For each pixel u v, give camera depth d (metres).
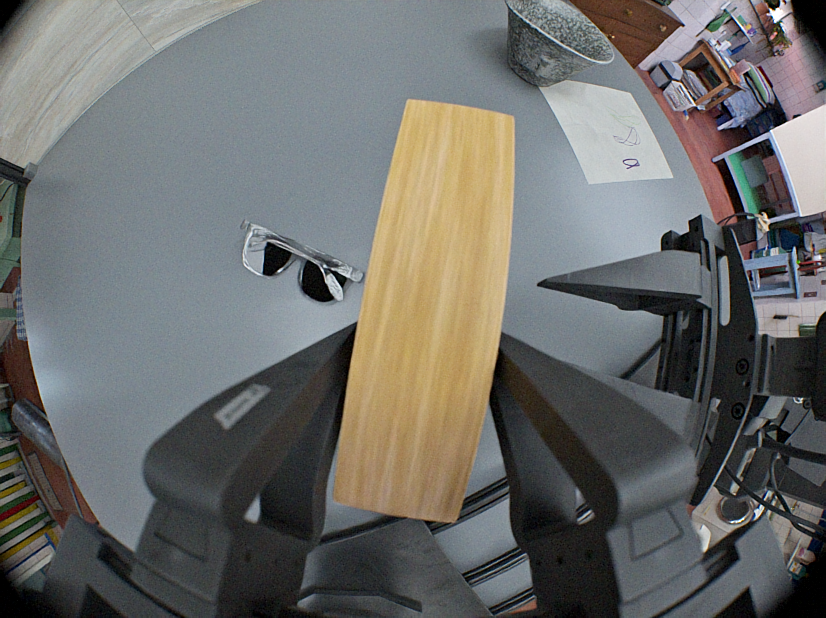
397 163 0.078
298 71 0.274
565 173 0.305
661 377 0.100
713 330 0.076
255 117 0.265
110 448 0.214
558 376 0.055
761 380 0.051
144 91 0.243
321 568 0.219
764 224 0.906
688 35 0.875
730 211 1.579
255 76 0.267
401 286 0.073
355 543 0.226
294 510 0.055
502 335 0.080
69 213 0.219
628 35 0.697
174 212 0.248
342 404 0.080
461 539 0.265
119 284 0.234
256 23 0.270
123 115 0.237
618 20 0.602
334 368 0.073
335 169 0.272
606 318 0.300
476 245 0.074
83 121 0.222
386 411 0.070
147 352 0.236
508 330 0.283
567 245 0.298
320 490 0.061
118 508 0.204
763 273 1.353
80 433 0.205
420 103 0.080
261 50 0.269
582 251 0.300
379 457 0.068
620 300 0.107
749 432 0.063
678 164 0.350
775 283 1.137
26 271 0.194
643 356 0.307
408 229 0.075
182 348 0.243
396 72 0.288
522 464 0.060
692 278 0.073
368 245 0.272
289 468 0.061
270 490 0.057
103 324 0.227
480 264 0.073
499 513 0.272
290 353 0.258
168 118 0.249
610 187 0.314
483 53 0.306
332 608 0.206
